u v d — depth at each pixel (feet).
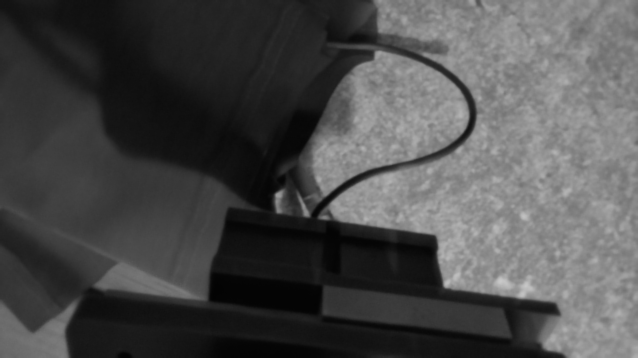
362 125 0.825
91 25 0.722
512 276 0.827
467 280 0.826
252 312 0.377
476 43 0.828
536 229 0.828
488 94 0.828
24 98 0.740
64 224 0.774
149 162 0.754
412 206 0.826
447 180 0.826
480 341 0.373
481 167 0.827
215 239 0.770
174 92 0.746
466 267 0.826
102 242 0.777
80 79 0.731
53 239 0.814
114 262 0.817
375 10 0.818
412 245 0.442
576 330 0.827
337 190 0.684
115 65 0.729
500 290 0.827
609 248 0.829
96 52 0.727
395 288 0.391
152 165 0.754
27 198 0.768
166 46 0.733
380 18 0.827
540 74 0.829
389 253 0.438
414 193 0.826
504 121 0.828
